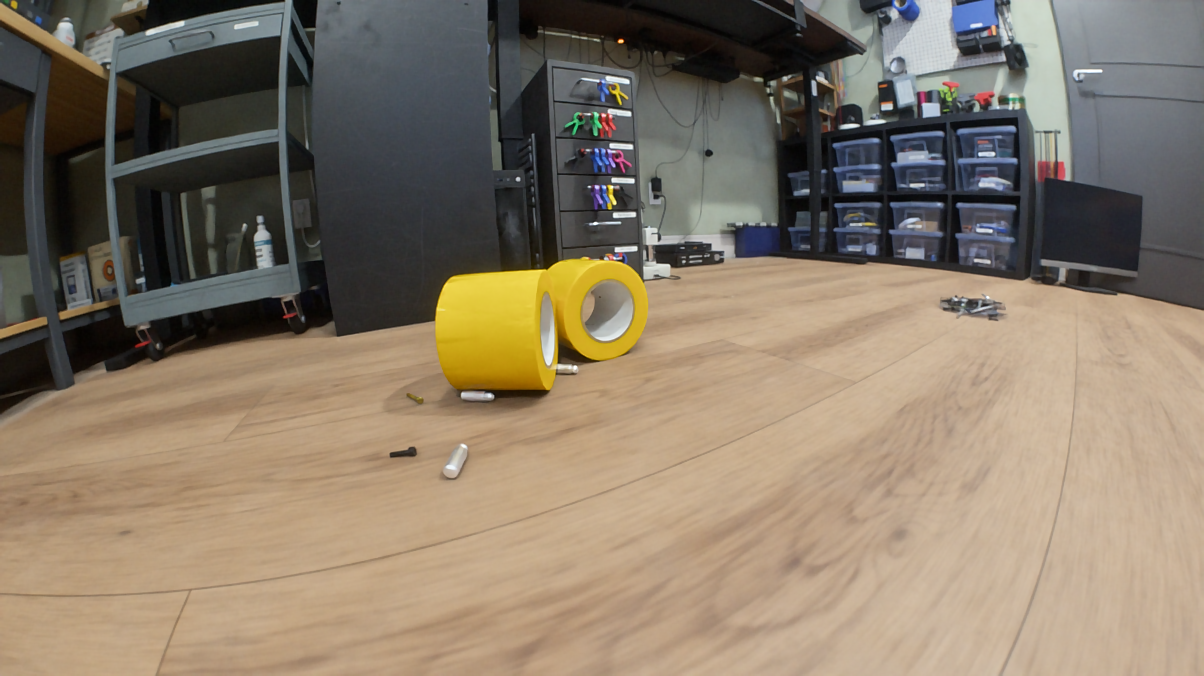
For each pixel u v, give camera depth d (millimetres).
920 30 1486
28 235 299
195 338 853
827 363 445
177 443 276
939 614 118
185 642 96
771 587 158
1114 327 470
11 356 404
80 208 718
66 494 151
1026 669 74
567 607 157
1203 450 105
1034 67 1035
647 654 131
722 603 153
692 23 1433
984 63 1250
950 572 137
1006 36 1087
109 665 61
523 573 178
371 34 620
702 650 131
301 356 598
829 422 306
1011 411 268
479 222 832
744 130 2163
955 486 197
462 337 353
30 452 179
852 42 1453
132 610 96
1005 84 1205
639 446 298
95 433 263
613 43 1673
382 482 253
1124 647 52
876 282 1121
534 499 238
